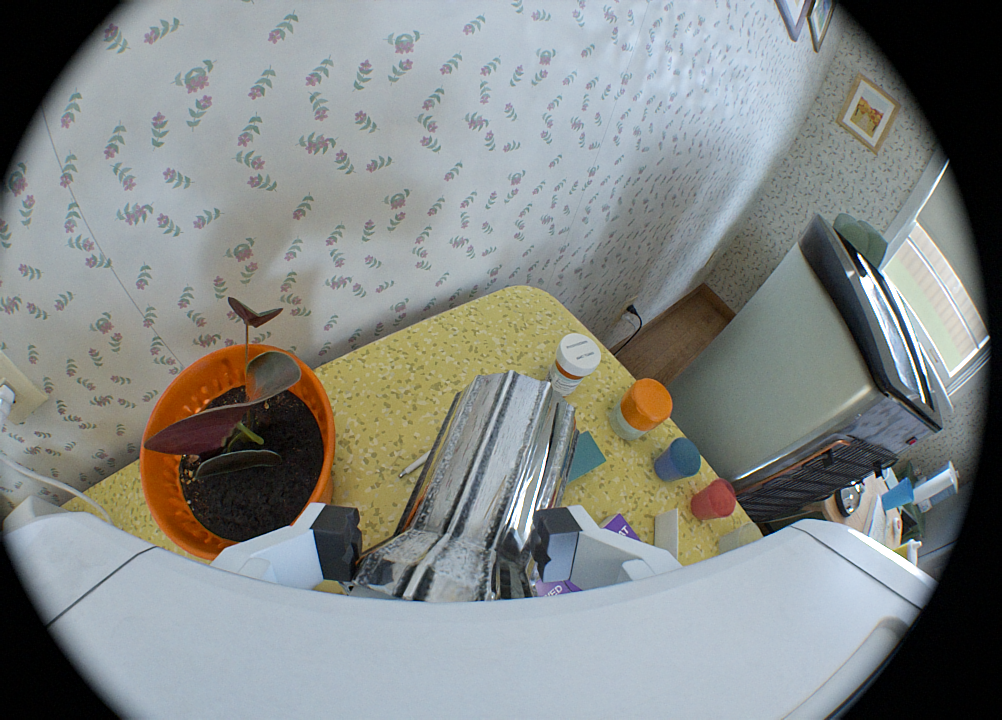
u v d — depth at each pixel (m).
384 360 0.352
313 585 0.070
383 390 0.332
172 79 0.088
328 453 0.172
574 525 0.082
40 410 0.121
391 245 0.308
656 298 1.202
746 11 0.217
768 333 0.328
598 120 0.319
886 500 0.371
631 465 0.321
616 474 0.313
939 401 0.563
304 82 0.146
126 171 0.105
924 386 0.170
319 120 0.175
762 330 0.341
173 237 0.162
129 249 0.139
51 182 0.063
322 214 0.237
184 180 0.141
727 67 0.327
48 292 0.097
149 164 0.115
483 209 0.343
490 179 0.314
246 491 0.174
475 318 0.405
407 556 0.081
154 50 0.065
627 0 0.182
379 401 0.324
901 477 0.811
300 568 0.067
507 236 0.404
